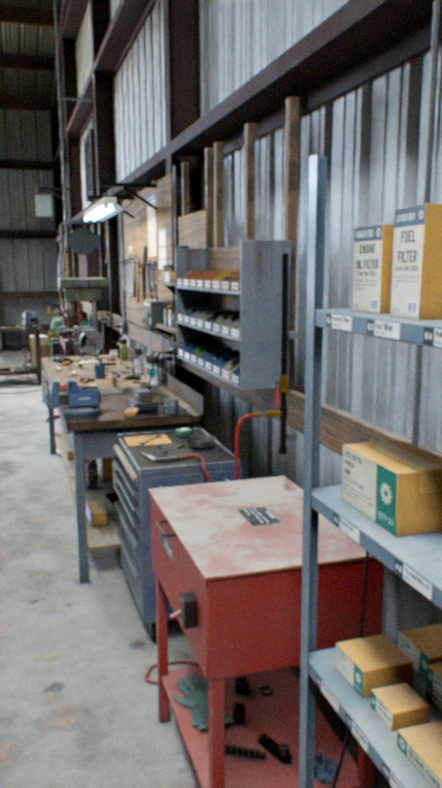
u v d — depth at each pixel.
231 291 2.710
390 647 1.389
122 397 4.351
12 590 3.742
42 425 7.661
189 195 4.159
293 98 2.564
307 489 1.386
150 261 5.075
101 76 7.692
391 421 2.380
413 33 2.127
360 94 2.463
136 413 3.786
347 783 2.076
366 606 1.958
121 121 7.301
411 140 2.197
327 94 2.698
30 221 14.700
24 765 2.435
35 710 2.732
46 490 5.417
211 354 3.178
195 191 4.561
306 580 1.418
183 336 3.656
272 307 2.638
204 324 3.145
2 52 12.488
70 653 3.129
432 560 1.060
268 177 3.354
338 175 2.656
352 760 2.171
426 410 2.183
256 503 2.355
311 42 2.361
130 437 3.595
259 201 3.494
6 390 9.877
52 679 2.934
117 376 5.174
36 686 2.887
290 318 2.709
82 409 3.838
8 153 14.385
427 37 2.060
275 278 2.621
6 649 3.167
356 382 2.632
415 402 1.826
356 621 1.957
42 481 5.646
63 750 2.507
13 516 4.854
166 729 2.614
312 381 1.334
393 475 1.143
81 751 2.501
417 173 2.207
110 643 3.208
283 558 1.910
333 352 2.780
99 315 8.416
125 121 7.054
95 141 7.830
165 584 2.335
